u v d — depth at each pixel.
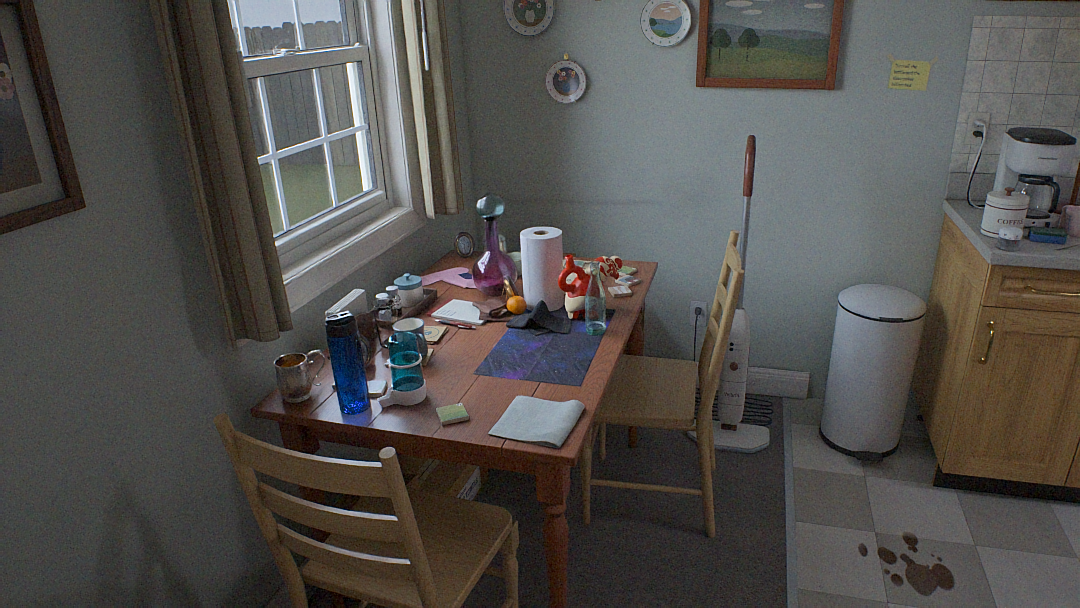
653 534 2.236
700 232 2.821
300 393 1.628
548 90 2.749
